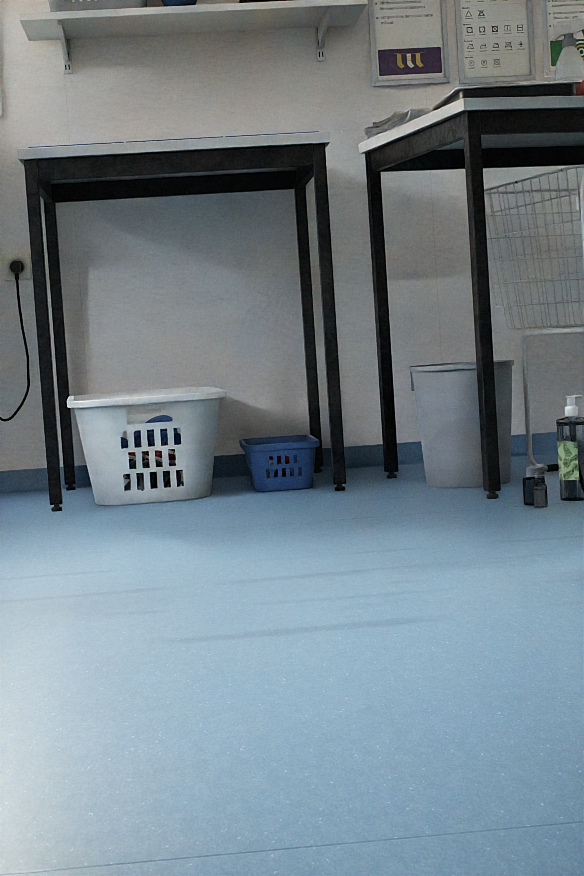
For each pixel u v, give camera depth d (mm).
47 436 3657
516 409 4375
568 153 4057
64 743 1477
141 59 4229
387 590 2236
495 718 1466
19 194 4224
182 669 1781
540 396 4378
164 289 4272
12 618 2204
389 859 1092
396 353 4337
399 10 4277
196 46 4239
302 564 2549
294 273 4299
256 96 4261
